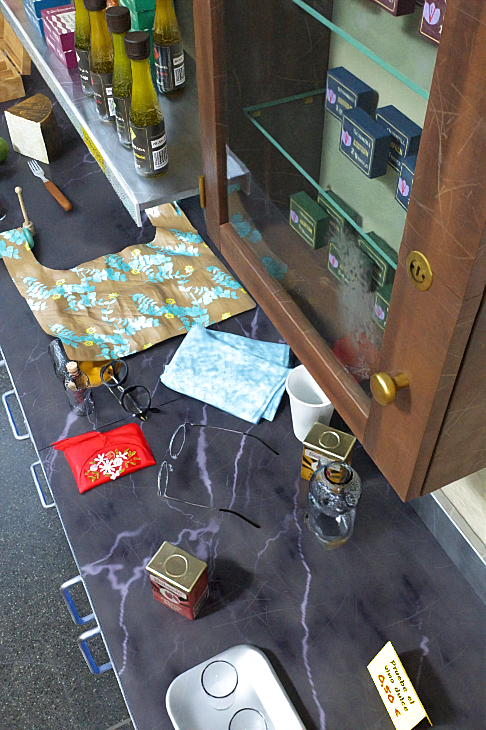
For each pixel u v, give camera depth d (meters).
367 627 0.903
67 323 1.260
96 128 1.064
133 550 0.978
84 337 1.231
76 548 0.981
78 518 1.012
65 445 1.095
